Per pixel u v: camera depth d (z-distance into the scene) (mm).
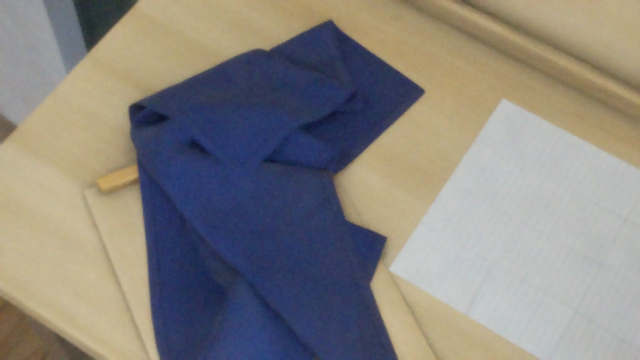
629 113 911
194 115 851
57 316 797
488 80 929
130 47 932
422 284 823
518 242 846
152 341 786
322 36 932
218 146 847
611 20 894
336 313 799
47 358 1668
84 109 896
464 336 802
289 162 863
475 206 861
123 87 909
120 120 892
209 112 855
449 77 929
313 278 813
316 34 932
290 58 926
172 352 781
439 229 849
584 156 891
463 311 813
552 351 798
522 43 922
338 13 962
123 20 948
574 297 822
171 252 823
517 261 837
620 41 899
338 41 943
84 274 816
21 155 870
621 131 906
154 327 790
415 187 869
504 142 895
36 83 1389
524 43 922
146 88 910
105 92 906
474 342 800
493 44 945
